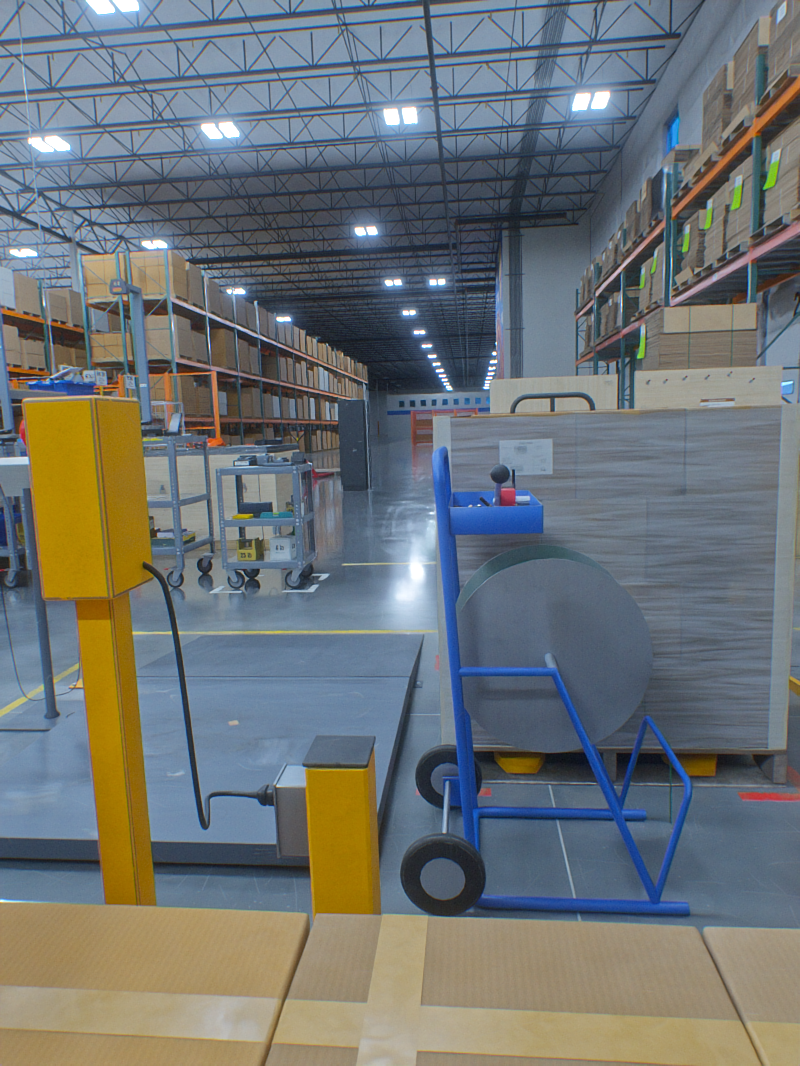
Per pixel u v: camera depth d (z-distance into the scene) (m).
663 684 2.169
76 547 0.863
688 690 2.164
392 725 2.504
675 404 6.259
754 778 2.202
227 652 3.559
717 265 10.142
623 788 2.016
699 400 6.235
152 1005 0.665
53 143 18.153
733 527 2.084
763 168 9.029
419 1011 0.648
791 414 2.019
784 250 9.579
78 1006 0.667
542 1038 0.615
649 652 1.655
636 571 2.133
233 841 1.825
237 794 1.105
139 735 0.975
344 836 1.052
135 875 0.960
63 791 2.116
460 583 2.188
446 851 1.618
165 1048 0.619
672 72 17.342
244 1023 0.641
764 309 12.343
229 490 6.958
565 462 2.104
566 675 1.682
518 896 1.673
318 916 0.782
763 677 2.137
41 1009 0.665
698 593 2.121
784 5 8.062
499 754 2.311
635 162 21.509
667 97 17.791
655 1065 0.586
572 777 2.249
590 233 28.885
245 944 0.741
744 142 9.202
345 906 1.068
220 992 0.679
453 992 0.669
